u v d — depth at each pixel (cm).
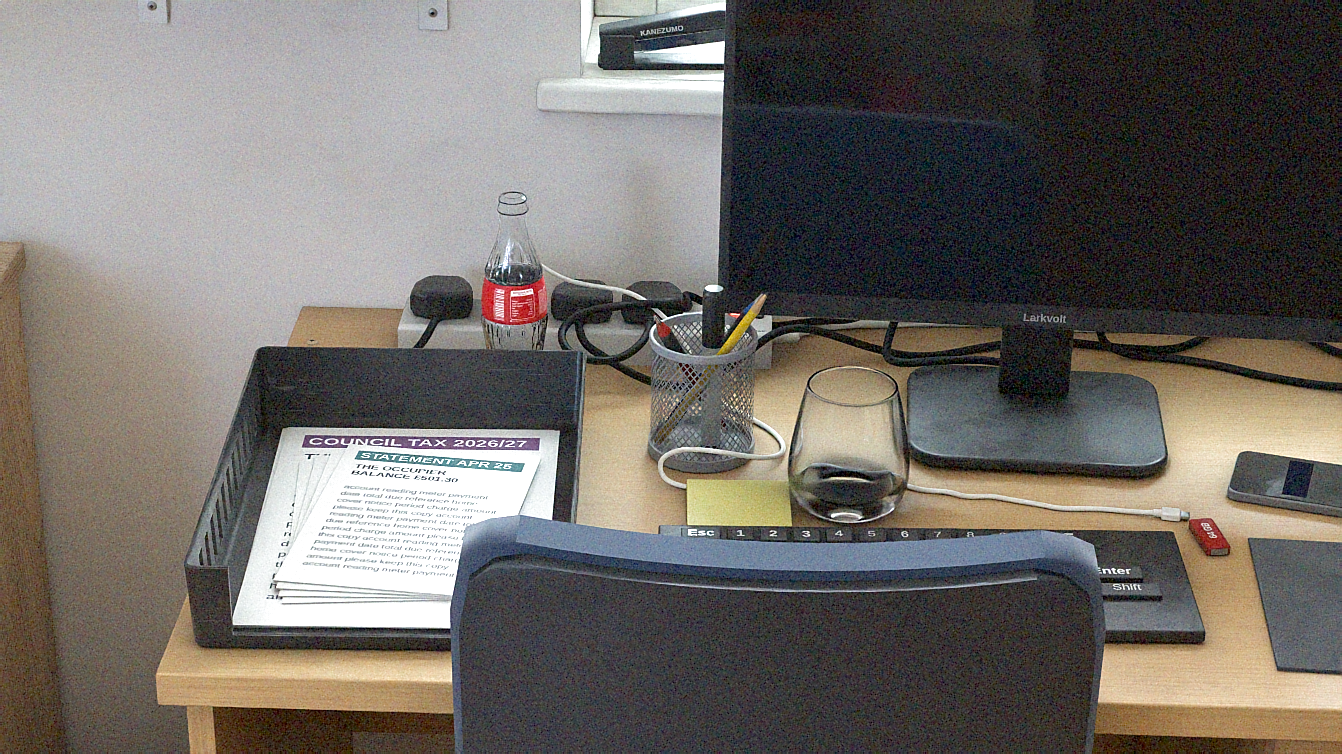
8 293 221.9
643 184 221.4
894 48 194.0
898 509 195.2
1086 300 199.9
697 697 158.4
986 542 157.7
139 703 245.4
